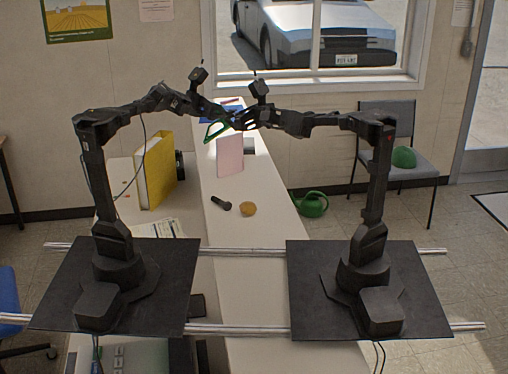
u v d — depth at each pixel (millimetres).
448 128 3530
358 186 3662
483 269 2841
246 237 1375
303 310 1073
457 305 2565
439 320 1033
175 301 1099
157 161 2026
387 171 982
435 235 3181
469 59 3248
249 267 1254
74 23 2672
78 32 2704
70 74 2830
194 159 2522
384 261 1101
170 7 2731
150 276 1165
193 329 1030
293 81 3166
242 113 1385
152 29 2783
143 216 2027
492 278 2761
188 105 1266
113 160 2518
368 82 3215
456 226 3276
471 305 2560
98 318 978
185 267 1212
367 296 1035
